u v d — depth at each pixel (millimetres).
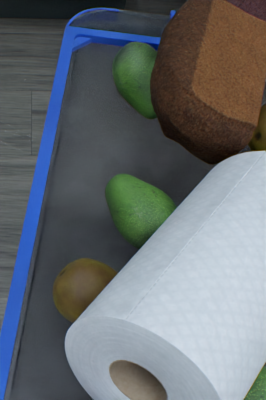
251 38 576
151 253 408
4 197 1066
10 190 1074
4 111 1169
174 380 359
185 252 392
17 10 1285
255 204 420
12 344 498
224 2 580
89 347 400
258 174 446
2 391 478
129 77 609
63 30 1286
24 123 1154
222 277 374
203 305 358
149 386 413
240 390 359
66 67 663
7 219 1042
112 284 404
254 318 370
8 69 1227
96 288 468
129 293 375
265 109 574
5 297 965
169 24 562
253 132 586
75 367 430
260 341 373
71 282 474
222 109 522
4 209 1053
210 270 377
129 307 362
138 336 355
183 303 358
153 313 353
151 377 418
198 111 517
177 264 384
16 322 508
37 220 561
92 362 409
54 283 495
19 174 1092
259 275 384
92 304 397
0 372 486
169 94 522
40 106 1176
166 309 355
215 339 349
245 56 562
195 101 517
